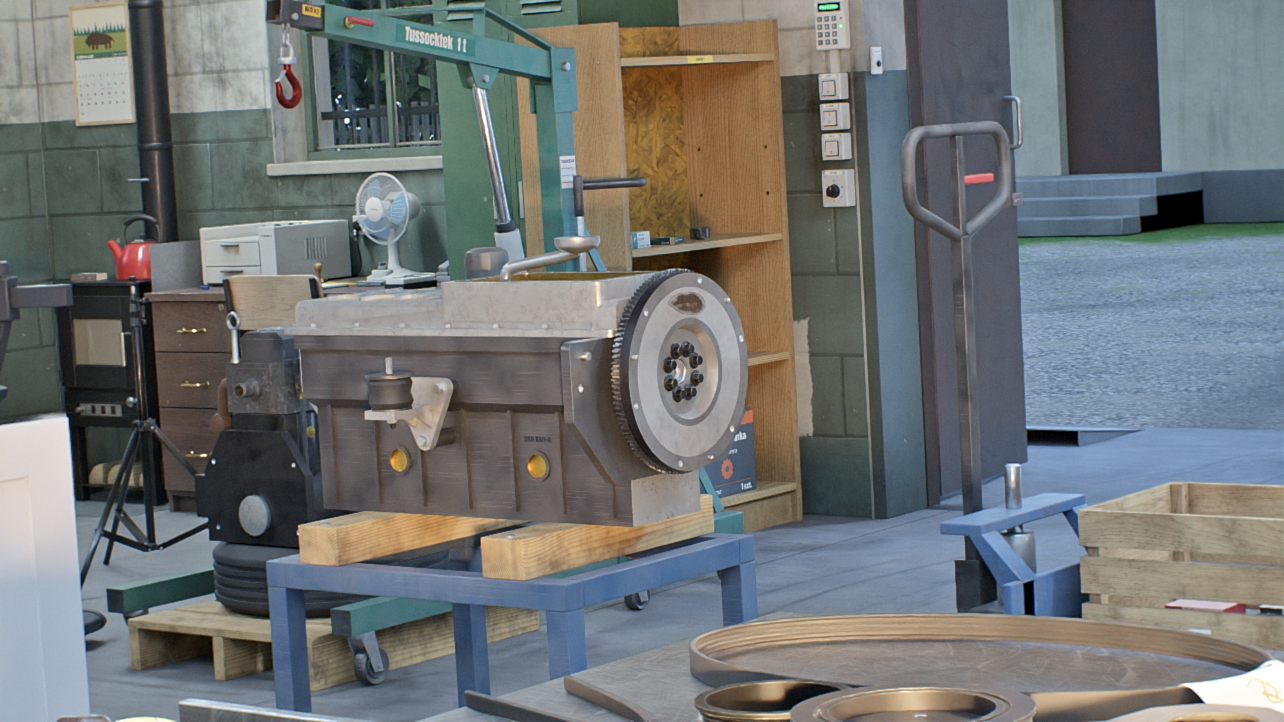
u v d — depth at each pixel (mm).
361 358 4372
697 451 4140
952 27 8960
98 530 7986
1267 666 1949
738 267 8670
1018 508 5892
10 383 10664
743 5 8702
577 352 4005
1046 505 5920
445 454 4326
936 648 2193
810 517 8697
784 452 8637
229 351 9337
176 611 6899
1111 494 8822
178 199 10336
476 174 8771
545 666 6605
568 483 4181
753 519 8485
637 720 1966
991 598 5999
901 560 7809
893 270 8586
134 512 9657
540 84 7600
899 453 8624
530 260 4253
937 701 1837
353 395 4391
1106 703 1905
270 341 6724
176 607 7702
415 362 4303
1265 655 1993
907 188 5746
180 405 9510
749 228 8629
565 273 4350
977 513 5862
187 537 8200
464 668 4719
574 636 4029
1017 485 5888
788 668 2149
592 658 6670
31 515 4269
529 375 4166
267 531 6719
